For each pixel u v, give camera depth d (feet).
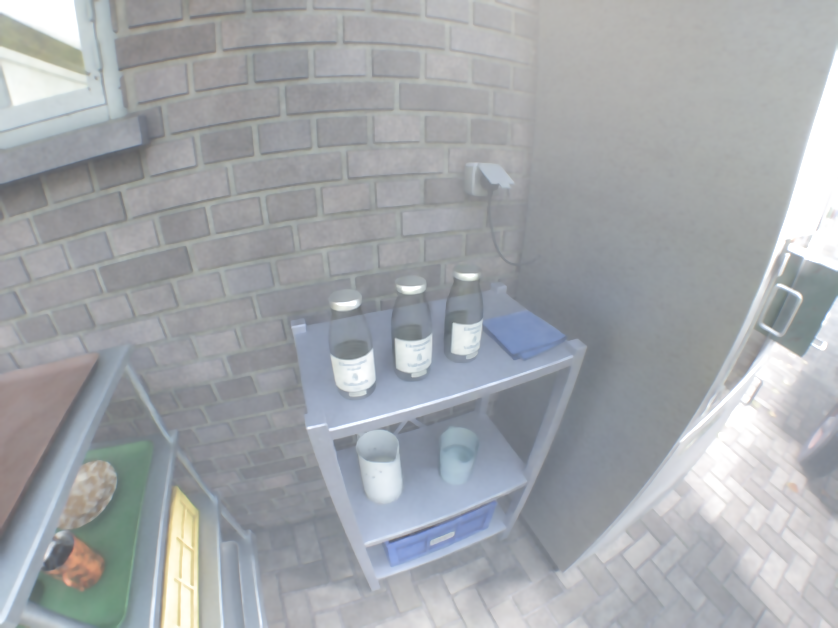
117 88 1.405
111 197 1.657
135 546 1.428
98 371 1.610
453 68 2.160
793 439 4.566
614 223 2.084
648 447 2.065
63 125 1.335
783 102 0.867
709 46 1.067
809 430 4.651
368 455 3.059
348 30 1.766
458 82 2.246
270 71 1.729
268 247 2.340
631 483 2.234
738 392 2.481
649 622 2.652
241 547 3.161
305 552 3.759
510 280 3.397
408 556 3.339
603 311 2.357
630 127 1.723
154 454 2.111
